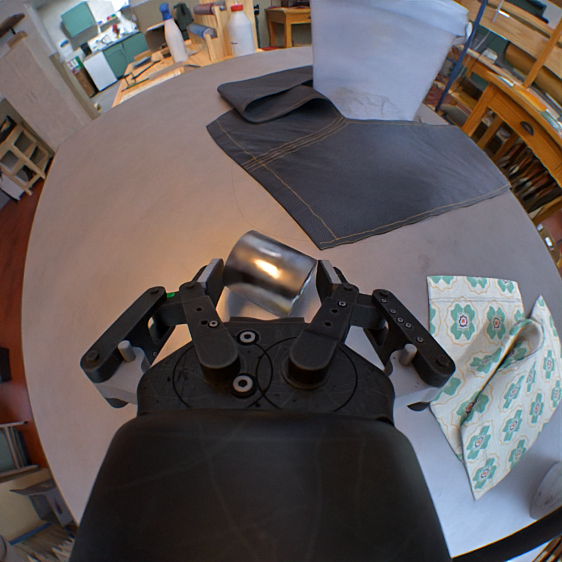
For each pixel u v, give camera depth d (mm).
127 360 65
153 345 87
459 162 219
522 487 78
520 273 166
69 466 112
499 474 94
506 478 91
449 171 211
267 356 67
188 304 81
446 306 159
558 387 111
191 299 85
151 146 249
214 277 124
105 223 207
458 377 129
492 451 106
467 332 150
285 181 206
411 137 217
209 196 208
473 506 88
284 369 61
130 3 815
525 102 428
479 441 111
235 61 355
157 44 1461
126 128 281
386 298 99
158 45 1479
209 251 187
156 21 1177
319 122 236
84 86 2293
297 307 168
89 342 162
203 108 274
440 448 121
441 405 128
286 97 241
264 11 1531
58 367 152
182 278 180
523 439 102
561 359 122
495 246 179
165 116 278
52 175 269
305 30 1934
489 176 207
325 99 208
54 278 188
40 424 125
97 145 276
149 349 83
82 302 176
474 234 184
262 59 350
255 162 218
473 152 218
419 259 177
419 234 185
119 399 60
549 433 95
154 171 229
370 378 58
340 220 189
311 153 220
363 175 207
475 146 218
